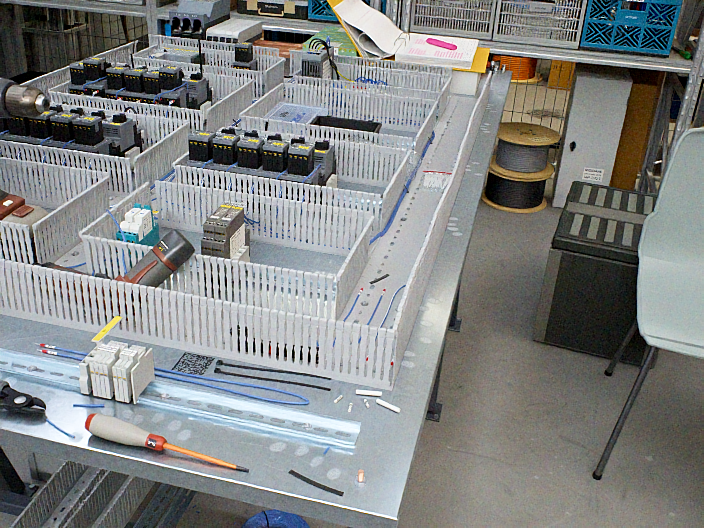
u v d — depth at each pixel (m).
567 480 2.017
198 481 0.767
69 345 0.945
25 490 1.881
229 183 1.276
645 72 3.630
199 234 1.239
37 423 0.815
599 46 3.080
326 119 1.616
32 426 0.811
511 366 2.468
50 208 1.299
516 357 2.515
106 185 1.235
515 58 5.692
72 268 1.114
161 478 0.779
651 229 2.129
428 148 1.666
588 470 2.055
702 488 2.016
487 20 3.146
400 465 0.786
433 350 0.975
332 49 1.943
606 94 3.368
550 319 2.539
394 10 3.194
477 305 2.802
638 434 2.198
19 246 1.081
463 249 1.238
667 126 3.462
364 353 0.883
